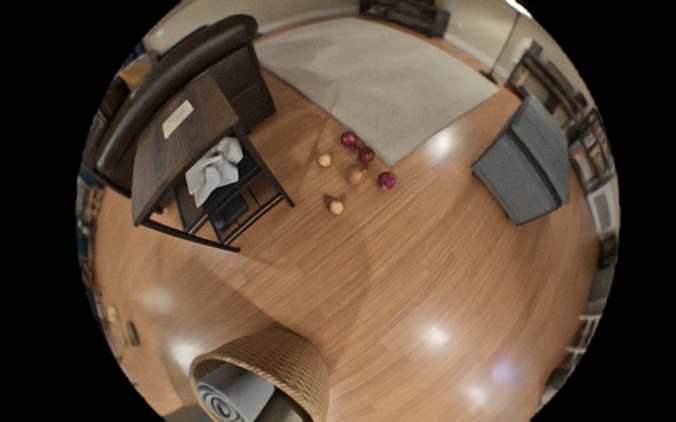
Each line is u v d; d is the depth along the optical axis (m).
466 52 1.415
